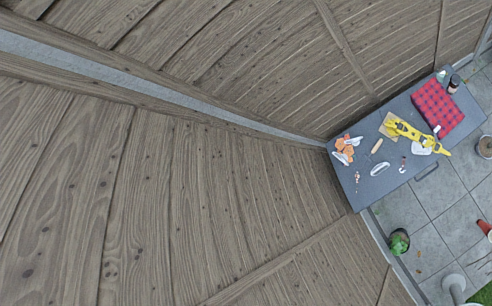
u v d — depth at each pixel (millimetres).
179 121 267
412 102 1156
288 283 348
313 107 878
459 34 1297
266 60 481
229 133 457
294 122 854
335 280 538
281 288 316
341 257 687
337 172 997
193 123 313
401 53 1032
